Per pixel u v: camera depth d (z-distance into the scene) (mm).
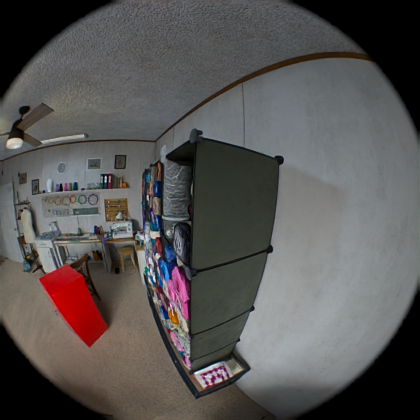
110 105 873
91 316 963
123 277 2337
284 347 383
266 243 444
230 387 574
